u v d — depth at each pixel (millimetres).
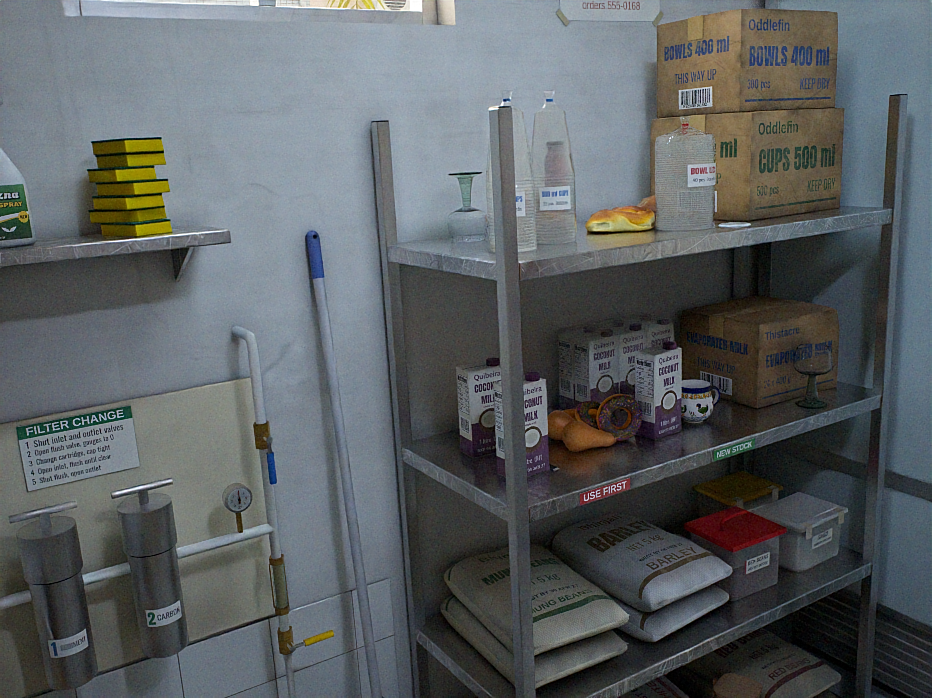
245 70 1696
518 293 1525
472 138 1990
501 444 1760
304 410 1885
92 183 1585
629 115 2223
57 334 1598
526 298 2149
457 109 1957
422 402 2040
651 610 1916
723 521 2158
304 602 1965
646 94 2241
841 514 2281
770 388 2125
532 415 1744
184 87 1641
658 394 1918
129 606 1742
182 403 1729
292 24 1729
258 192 1750
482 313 2087
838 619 2571
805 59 2010
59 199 1561
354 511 1886
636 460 1822
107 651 1734
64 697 1711
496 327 2116
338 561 1993
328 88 1790
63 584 1545
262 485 1850
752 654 2406
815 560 2268
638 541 2097
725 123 1959
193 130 1663
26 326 1568
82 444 1640
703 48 1993
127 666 1768
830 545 2295
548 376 2228
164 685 1816
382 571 2062
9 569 1611
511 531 1631
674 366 1938
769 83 1968
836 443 2422
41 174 1539
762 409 2107
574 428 1865
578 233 1908
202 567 1810
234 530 1833
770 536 2136
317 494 1936
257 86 1713
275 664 1946
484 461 1866
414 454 1936
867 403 2145
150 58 1601
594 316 2276
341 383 1921
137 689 1787
